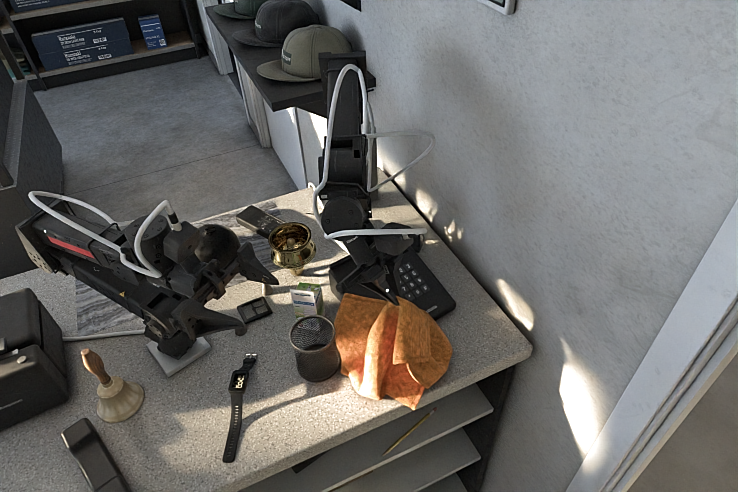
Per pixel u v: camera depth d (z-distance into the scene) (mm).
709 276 576
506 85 820
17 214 2213
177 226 694
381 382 882
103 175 3153
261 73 1281
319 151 2047
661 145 592
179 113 3705
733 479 1683
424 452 1387
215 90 3957
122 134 3515
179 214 2837
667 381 686
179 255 703
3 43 2768
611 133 654
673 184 594
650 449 805
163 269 758
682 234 604
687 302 615
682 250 611
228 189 2991
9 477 828
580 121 697
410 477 1339
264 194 2941
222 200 2915
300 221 1275
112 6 4204
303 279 1127
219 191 2980
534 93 765
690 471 1707
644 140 612
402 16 1065
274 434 864
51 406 905
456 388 942
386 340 882
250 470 820
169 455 844
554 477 1090
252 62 1393
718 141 529
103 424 890
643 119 604
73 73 4110
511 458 1265
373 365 876
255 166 3158
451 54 939
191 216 2819
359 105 967
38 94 4032
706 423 1827
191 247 725
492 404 1194
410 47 1075
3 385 829
